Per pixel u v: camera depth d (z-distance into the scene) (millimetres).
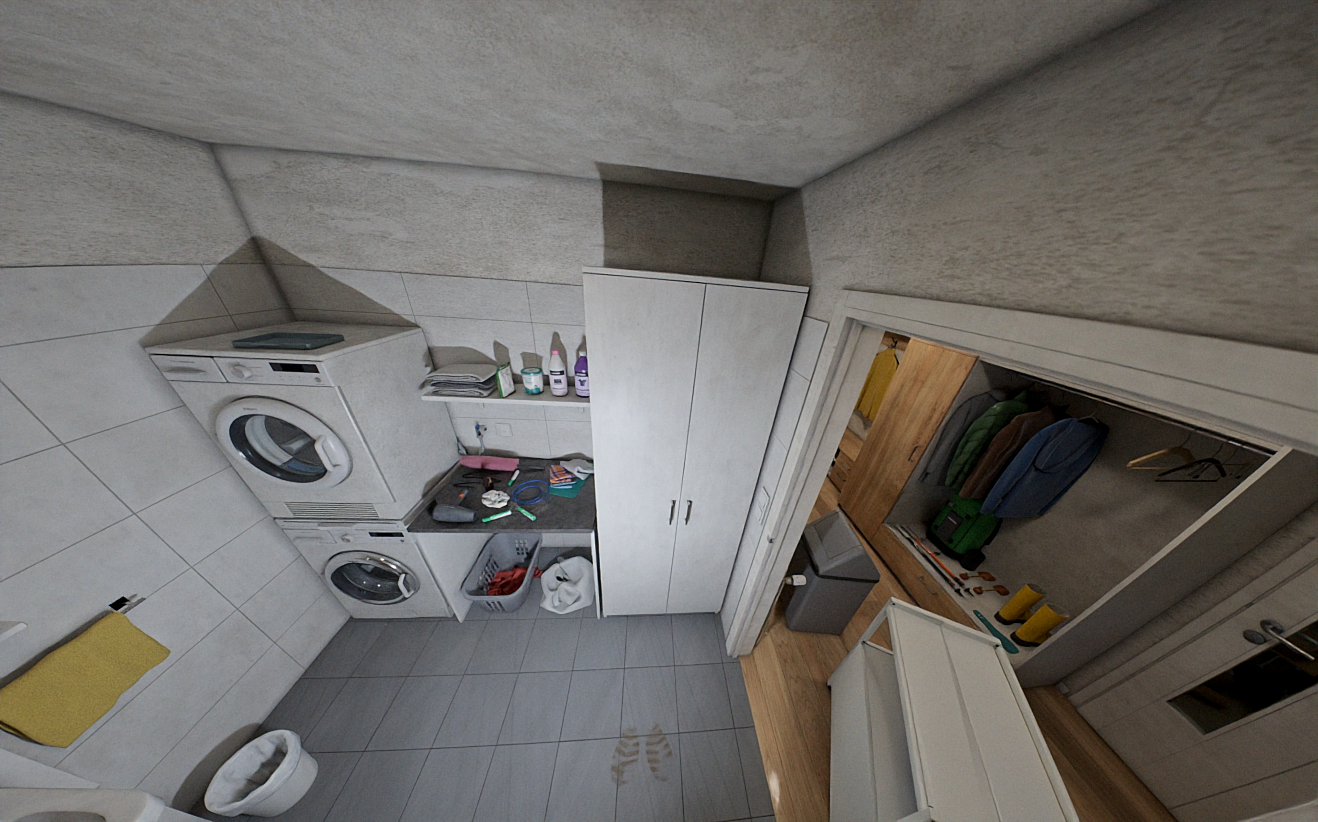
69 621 874
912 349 2305
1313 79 227
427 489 1629
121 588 977
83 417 897
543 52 520
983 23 371
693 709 1586
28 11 450
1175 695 1325
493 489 1702
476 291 1488
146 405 1026
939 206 588
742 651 1808
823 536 1804
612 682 1664
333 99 740
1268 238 253
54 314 838
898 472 2398
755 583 1464
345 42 522
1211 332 285
